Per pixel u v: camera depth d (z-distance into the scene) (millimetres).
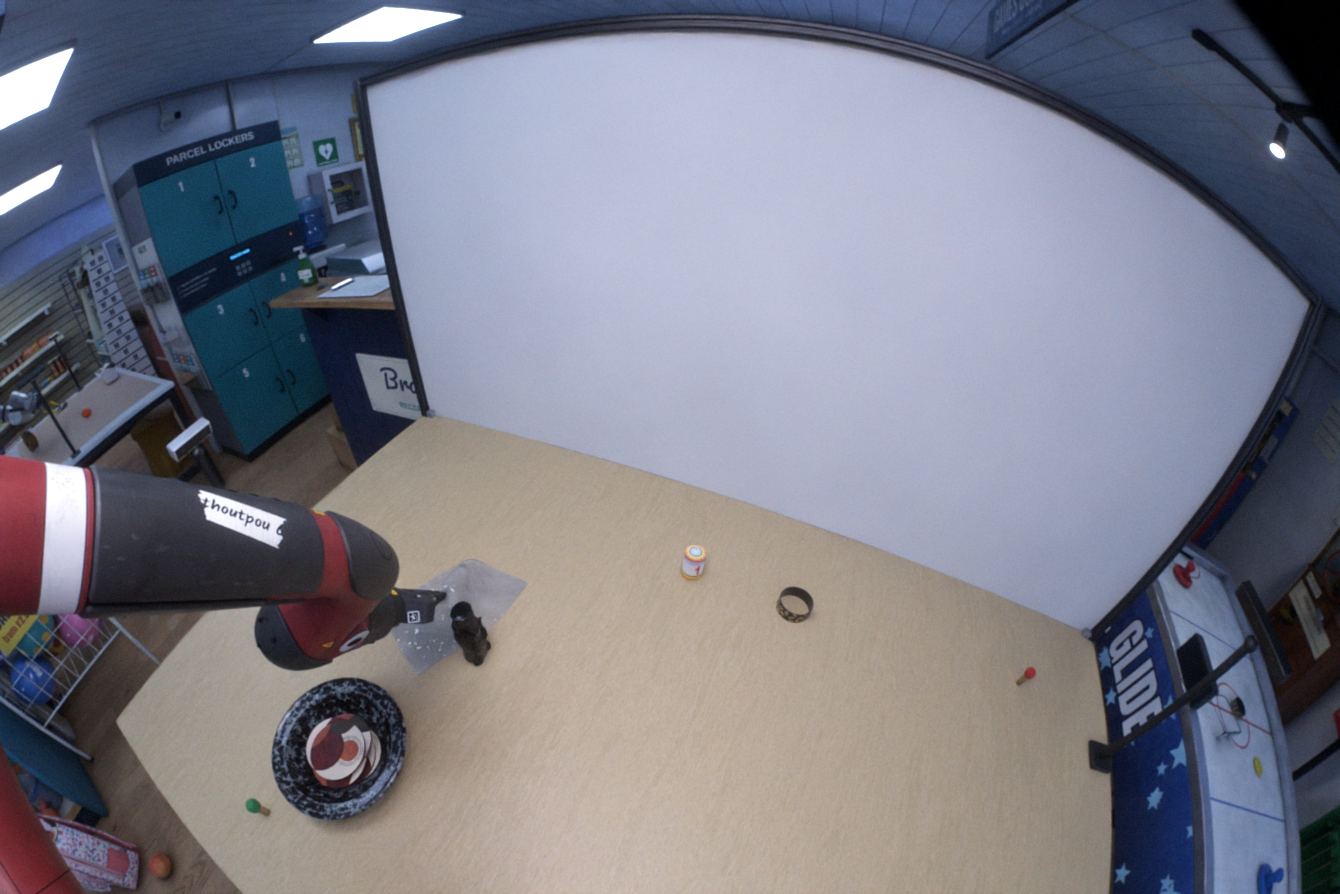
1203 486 408
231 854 525
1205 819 367
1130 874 513
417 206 822
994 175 379
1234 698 533
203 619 818
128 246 1492
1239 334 235
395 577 450
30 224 1714
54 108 528
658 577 883
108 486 183
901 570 881
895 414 717
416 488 1067
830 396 759
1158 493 484
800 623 807
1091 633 719
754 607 833
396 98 638
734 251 661
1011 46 757
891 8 917
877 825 564
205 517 244
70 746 1127
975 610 805
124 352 2758
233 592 270
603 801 618
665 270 737
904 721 668
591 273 799
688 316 782
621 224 707
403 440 1204
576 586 872
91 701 1409
